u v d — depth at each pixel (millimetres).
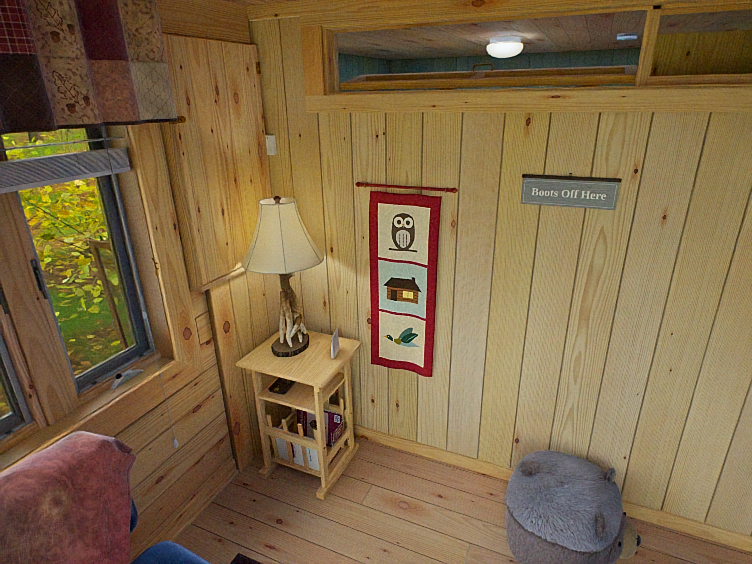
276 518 2183
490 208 1932
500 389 2213
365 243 2233
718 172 1578
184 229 1880
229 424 2339
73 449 1303
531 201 1844
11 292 1413
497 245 1975
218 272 2046
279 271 1974
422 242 2075
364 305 2362
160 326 1923
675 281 1748
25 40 1190
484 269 2036
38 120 1254
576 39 3656
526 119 1760
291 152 2223
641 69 1607
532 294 1988
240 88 2014
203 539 2086
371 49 4170
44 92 1254
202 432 2185
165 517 2042
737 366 1763
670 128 1589
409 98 1889
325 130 2111
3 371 1480
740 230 1612
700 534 2047
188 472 2136
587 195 1754
